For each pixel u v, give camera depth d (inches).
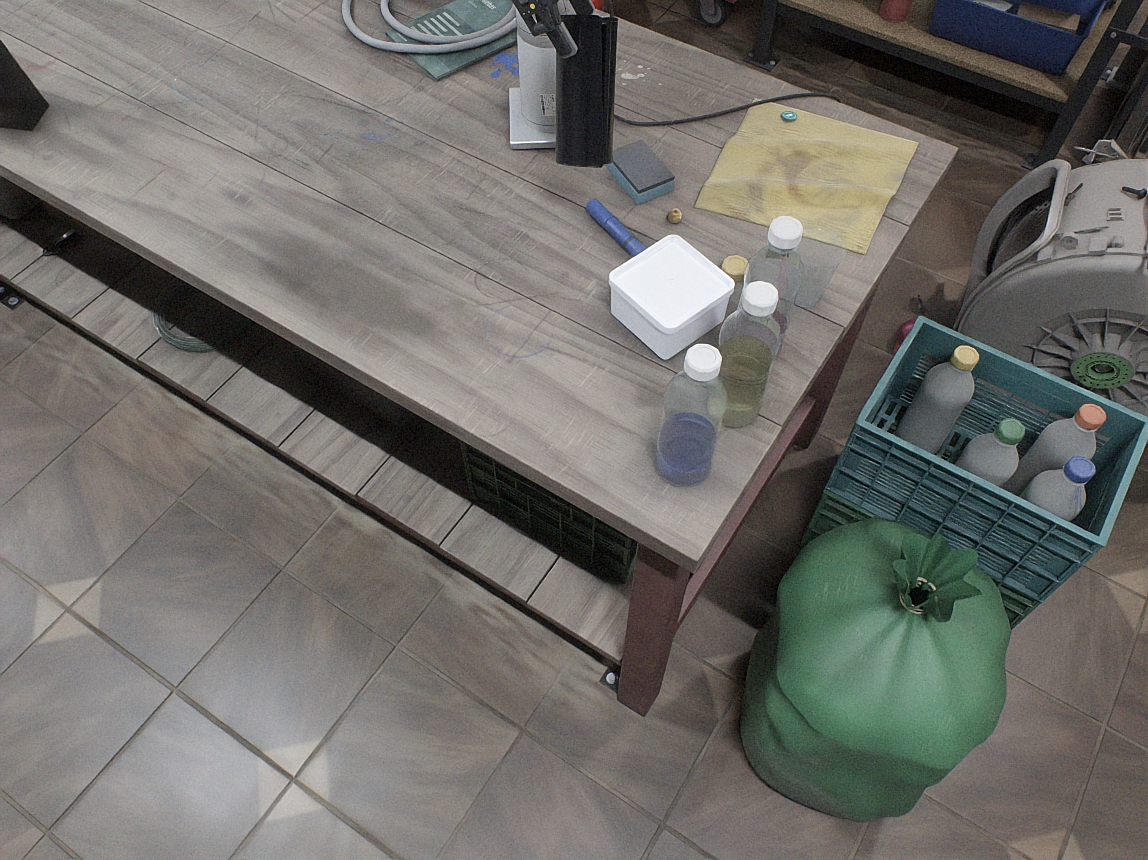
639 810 63.28
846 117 56.08
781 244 39.88
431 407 44.79
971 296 71.51
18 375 82.91
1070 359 70.58
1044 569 59.82
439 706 67.01
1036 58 91.02
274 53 59.47
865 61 106.57
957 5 91.22
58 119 56.04
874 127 55.58
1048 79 91.24
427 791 63.88
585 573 64.00
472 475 65.02
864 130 55.34
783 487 76.65
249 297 48.54
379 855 61.73
